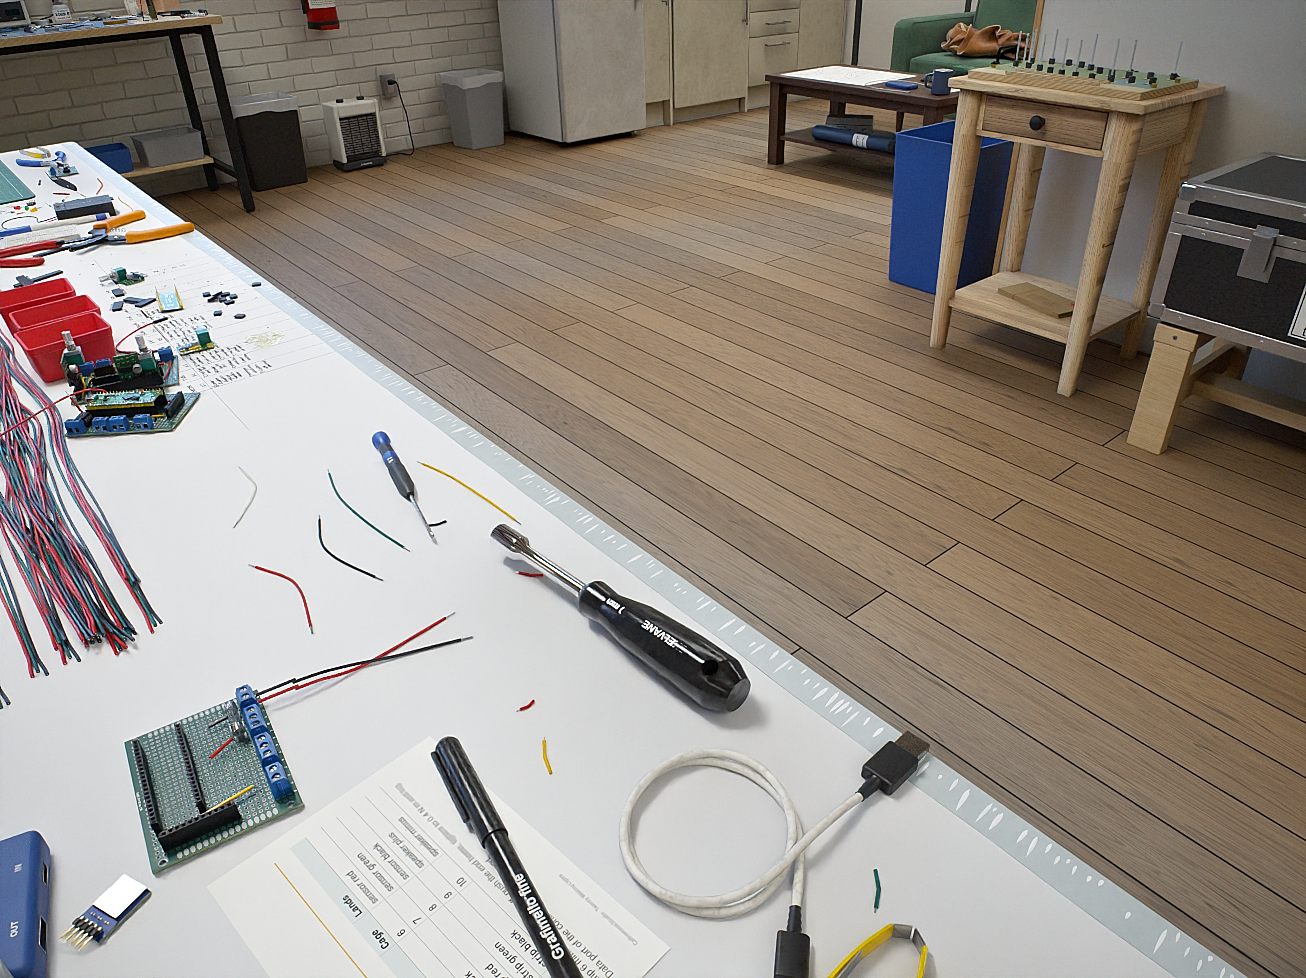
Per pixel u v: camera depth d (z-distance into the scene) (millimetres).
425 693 428
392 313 2884
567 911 331
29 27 3241
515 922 328
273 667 445
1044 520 1838
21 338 747
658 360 2534
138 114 4093
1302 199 1685
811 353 2554
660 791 378
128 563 514
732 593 1662
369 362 752
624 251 3364
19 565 515
